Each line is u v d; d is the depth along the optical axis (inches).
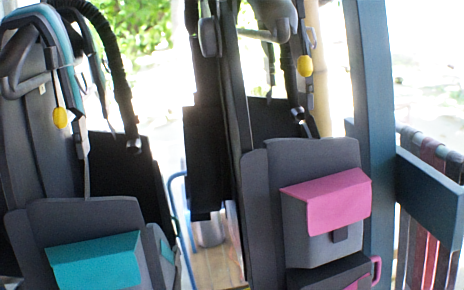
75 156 34.30
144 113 288.24
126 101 31.00
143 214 36.13
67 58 21.18
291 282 23.07
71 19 29.23
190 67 358.74
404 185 29.06
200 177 24.84
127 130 31.73
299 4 20.41
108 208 21.47
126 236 21.50
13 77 17.11
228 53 21.06
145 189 35.39
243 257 26.76
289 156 21.81
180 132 235.87
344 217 21.26
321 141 22.32
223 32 21.03
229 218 32.39
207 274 93.13
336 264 23.51
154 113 272.36
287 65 31.36
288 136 35.23
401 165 29.08
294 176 22.16
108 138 34.23
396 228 78.09
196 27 30.20
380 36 26.73
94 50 29.29
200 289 88.01
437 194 24.37
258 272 23.20
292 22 18.07
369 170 29.77
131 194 35.60
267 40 20.59
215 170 24.90
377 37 26.72
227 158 26.09
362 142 30.21
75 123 21.41
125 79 30.74
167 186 76.99
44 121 25.89
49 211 20.47
